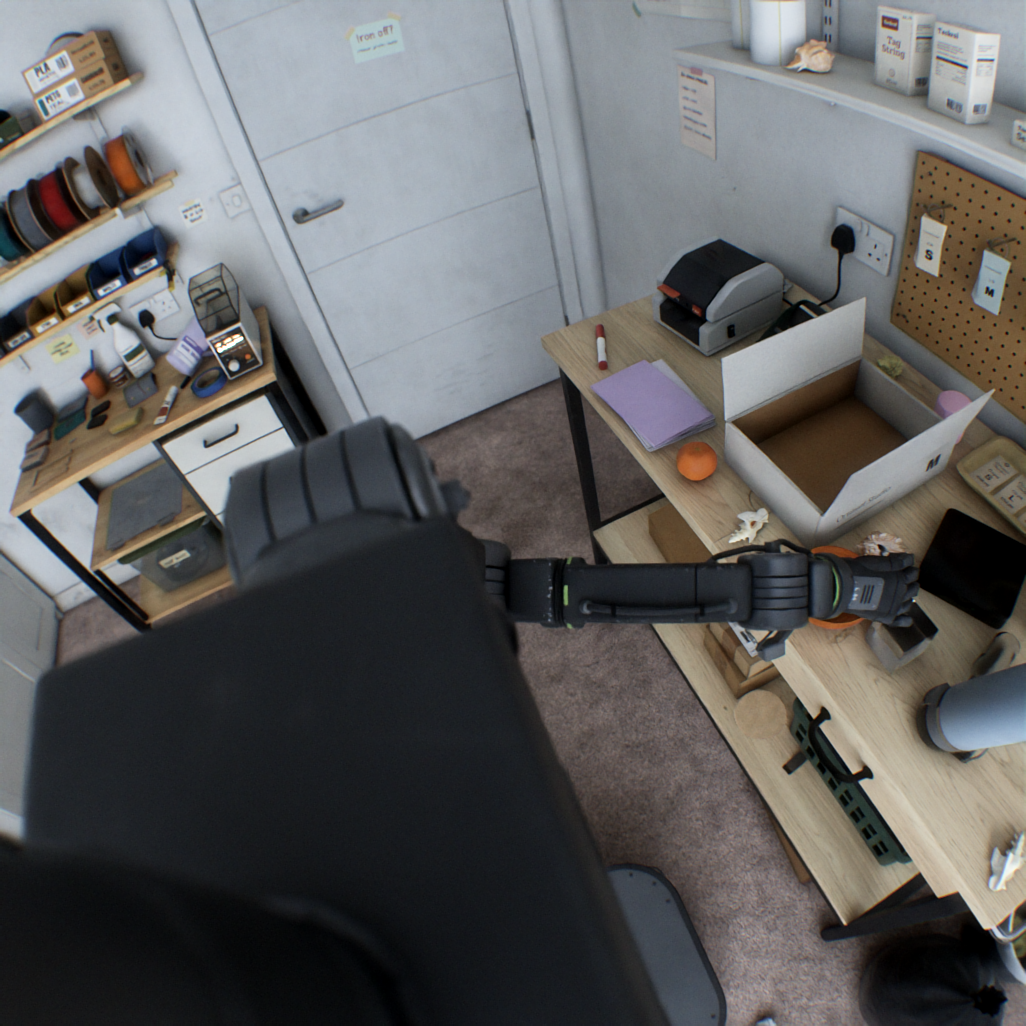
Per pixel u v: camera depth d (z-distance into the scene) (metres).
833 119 0.959
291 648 0.170
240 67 1.388
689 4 1.117
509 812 0.131
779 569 0.529
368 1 1.401
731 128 1.239
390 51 1.524
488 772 0.138
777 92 1.049
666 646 1.485
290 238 1.786
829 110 0.955
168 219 1.575
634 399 1.089
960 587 0.730
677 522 1.587
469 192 1.923
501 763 0.139
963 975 0.792
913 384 1.026
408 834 0.130
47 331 1.436
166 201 1.539
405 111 1.665
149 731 0.158
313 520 0.250
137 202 1.355
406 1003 0.104
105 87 1.110
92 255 1.529
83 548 2.142
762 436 0.988
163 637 0.180
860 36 0.797
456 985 0.107
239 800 0.141
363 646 0.166
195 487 1.722
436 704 0.151
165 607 2.009
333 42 1.445
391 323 2.131
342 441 0.271
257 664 0.168
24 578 2.042
